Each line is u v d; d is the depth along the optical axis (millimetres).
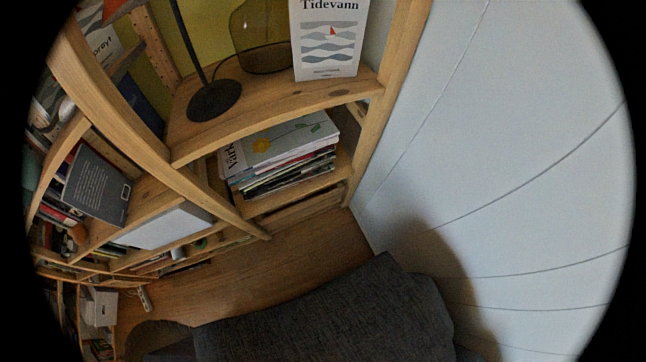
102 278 354
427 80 269
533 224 151
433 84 261
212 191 381
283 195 582
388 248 735
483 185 239
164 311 634
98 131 157
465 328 333
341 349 216
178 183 264
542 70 82
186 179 271
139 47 158
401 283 297
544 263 126
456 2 132
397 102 373
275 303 779
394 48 242
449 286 393
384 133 473
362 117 470
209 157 630
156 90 316
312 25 212
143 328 515
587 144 52
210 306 721
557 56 53
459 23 152
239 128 254
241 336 219
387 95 336
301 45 240
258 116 265
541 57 74
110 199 211
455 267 357
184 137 245
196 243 609
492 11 97
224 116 265
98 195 174
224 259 854
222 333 214
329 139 451
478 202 259
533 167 141
